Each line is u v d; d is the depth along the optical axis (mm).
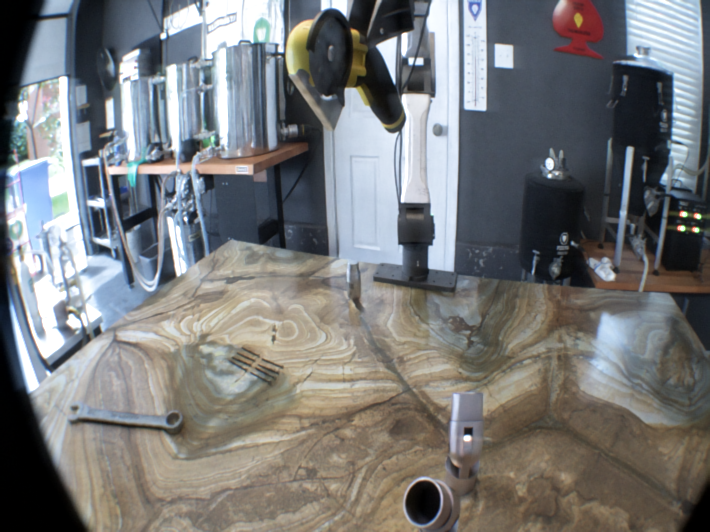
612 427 391
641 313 620
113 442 347
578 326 621
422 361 578
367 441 434
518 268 2167
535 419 441
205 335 619
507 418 451
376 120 2281
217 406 465
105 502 260
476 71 2016
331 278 840
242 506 327
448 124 2156
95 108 3028
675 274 1469
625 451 347
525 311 689
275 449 412
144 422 392
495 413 463
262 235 2189
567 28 1778
